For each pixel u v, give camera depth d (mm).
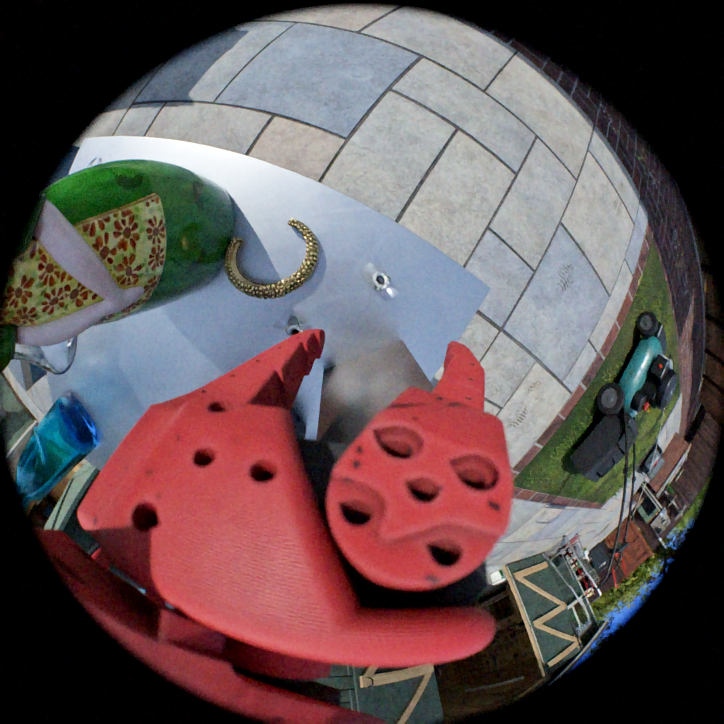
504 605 3172
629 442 1000
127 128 367
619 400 978
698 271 761
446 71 444
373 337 208
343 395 169
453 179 675
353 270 184
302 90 483
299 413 233
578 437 1307
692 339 1149
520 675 1437
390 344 212
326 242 173
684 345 1157
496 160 634
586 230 741
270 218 160
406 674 804
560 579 2217
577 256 798
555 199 689
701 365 1480
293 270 180
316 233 169
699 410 2399
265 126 544
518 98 473
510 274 831
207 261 141
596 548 4017
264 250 171
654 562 6818
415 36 335
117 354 188
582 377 1085
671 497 2512
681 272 795
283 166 622
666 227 647
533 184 668
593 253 789
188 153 123
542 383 1065
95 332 173
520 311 898
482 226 751
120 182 50
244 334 197
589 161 573
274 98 486
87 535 764
